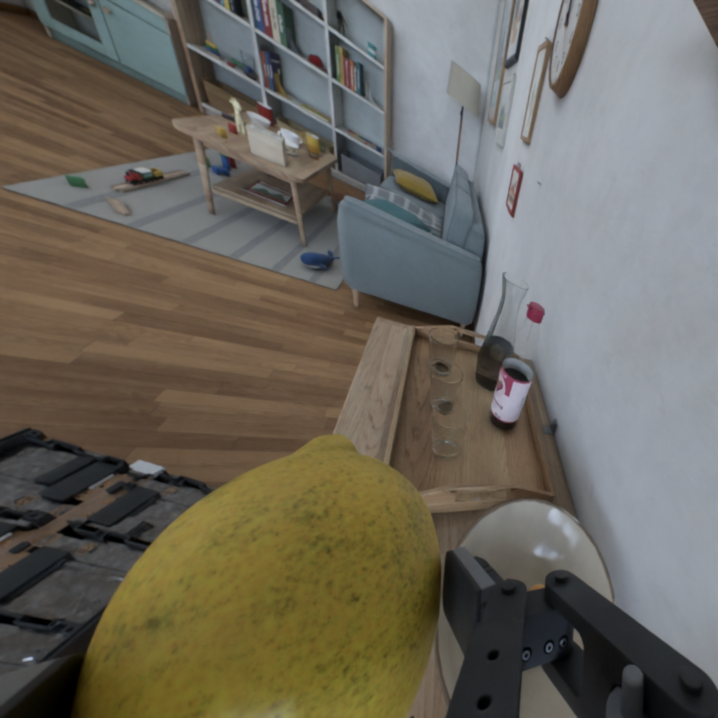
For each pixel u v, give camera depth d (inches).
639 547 15.88
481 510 18.28
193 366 43.49
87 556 24.49
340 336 62.75
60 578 23.15
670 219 16.13
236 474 37.48
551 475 23.70
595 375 21.83
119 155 64.92
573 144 30.28
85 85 75.51
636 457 16.80
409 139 129.33
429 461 18.42
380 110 112.72
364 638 2.68
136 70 89.49
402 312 80.65
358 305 72.11
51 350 36.24
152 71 90.57
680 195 15.61
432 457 18.73
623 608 16.58
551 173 35.99
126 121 74.28
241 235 67.58
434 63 118.26
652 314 16.73
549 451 25.62
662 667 2.28
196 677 2.04
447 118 129.66
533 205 42.12
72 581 23.34
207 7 93.03
